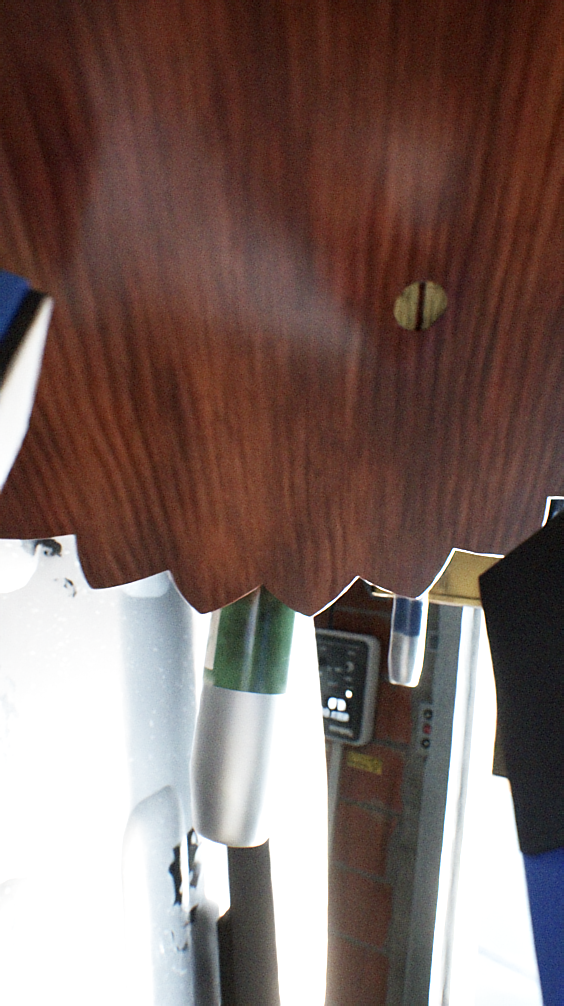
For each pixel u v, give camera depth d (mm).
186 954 496
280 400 94
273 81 67
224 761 141
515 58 68
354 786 2746
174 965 476
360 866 2681
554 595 72
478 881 2640
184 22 64
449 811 2383
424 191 76
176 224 76
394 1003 2513
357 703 2664
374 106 70
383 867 2635
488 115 71
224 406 94
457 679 2306
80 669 414
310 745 937
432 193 76
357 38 66
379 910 2615
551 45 67
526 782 68
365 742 2669
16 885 335
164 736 512
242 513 108
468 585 487
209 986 535
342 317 86
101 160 71
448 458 104
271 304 84
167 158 72
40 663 377
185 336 86
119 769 444
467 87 69
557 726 66
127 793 451
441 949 2360
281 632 145
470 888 2538
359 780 2740
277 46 65
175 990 473
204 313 84
